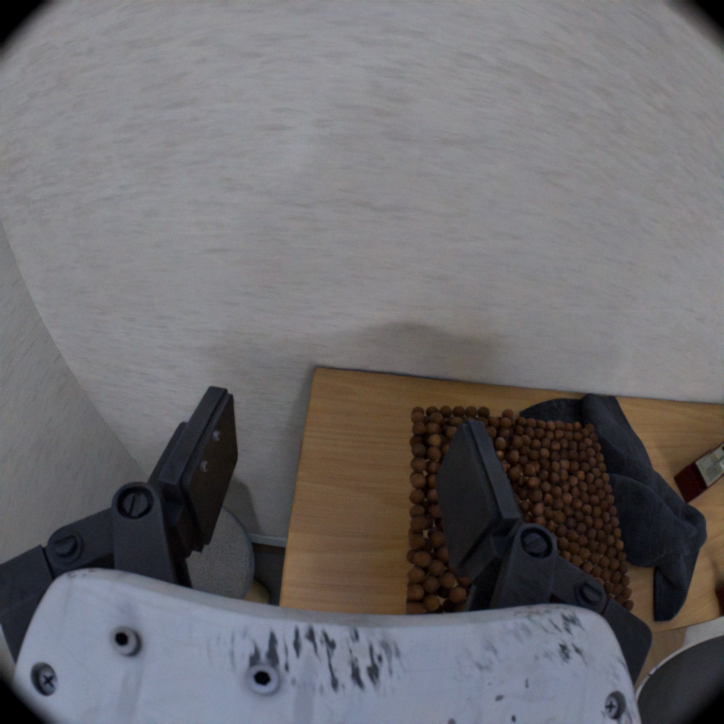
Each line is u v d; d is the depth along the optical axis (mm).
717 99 124
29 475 304
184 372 398
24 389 305
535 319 323
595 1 107
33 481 310
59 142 180
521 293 302
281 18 144
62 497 372
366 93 187
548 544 71
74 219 240
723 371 365
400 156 221
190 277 298
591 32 128
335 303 320
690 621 180
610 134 184
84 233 253
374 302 318
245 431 488
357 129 207
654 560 213
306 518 260
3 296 252
